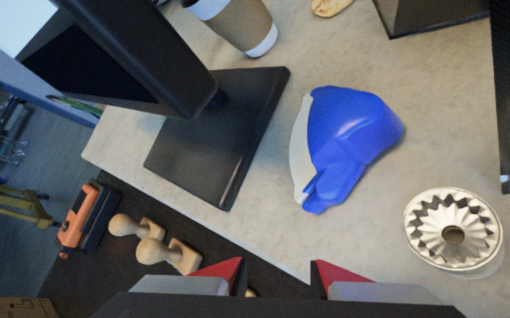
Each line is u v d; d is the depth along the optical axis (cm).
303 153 21.0
